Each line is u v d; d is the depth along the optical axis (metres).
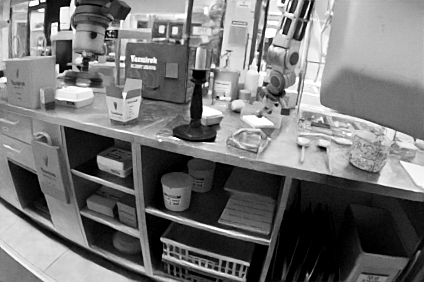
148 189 0.963
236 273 1.044
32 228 1.322
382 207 1.231
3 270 0.944
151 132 0.857
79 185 1.067
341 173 0.742
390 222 1.055
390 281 0.867
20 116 0.969
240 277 1.005
